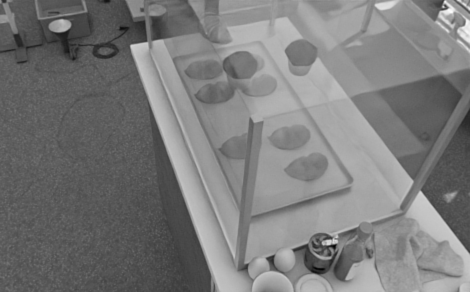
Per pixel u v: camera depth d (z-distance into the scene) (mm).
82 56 2837
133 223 2072
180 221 1562
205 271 1278
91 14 3140
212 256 994
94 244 1993
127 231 2043
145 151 2355
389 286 965
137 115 2523
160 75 1350
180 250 1794
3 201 2116
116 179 2229
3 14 3090
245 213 806
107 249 1981
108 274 1906
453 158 2425
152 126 1692
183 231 1549
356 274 982
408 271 965
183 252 1707
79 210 2103
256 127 641
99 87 2658
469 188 2297
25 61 2771
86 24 2917
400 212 1070
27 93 2596
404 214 1086
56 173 2236
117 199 2153
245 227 844
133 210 2117
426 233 1047
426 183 2305
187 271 1732
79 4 3198
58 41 2925
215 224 1047
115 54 2856
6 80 2659
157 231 2051
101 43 2923
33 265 1916
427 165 948
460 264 1007
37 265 1917
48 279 1879
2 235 2001
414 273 957
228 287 949
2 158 2281
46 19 2785
